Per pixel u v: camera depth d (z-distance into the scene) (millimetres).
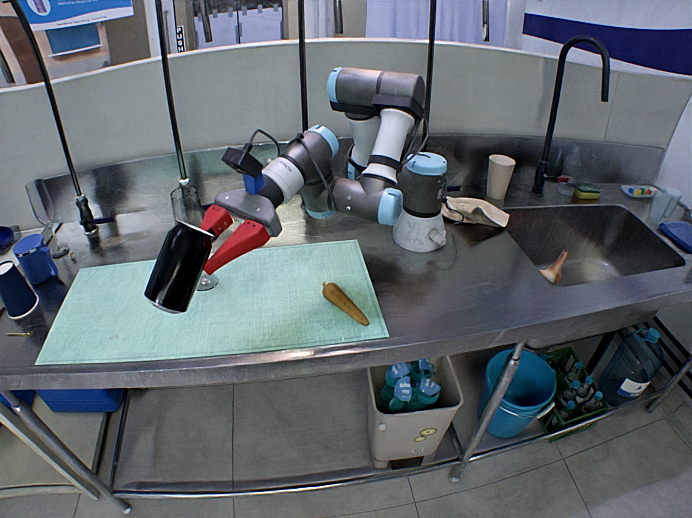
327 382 1594
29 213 1037
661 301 784
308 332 723
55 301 776
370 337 713
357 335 717
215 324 736
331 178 678
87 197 1029
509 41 2141
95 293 802
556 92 977
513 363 839
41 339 682
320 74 978
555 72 1041
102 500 1116
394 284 833
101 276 850
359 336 715
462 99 1073
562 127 1164
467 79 1036
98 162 1002
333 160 1107
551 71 1038
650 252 1055
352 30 3695
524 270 871
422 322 745
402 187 869
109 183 1021
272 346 695
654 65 1249
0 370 601
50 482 1067
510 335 726
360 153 841
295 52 932
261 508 1164
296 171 600
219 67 920
